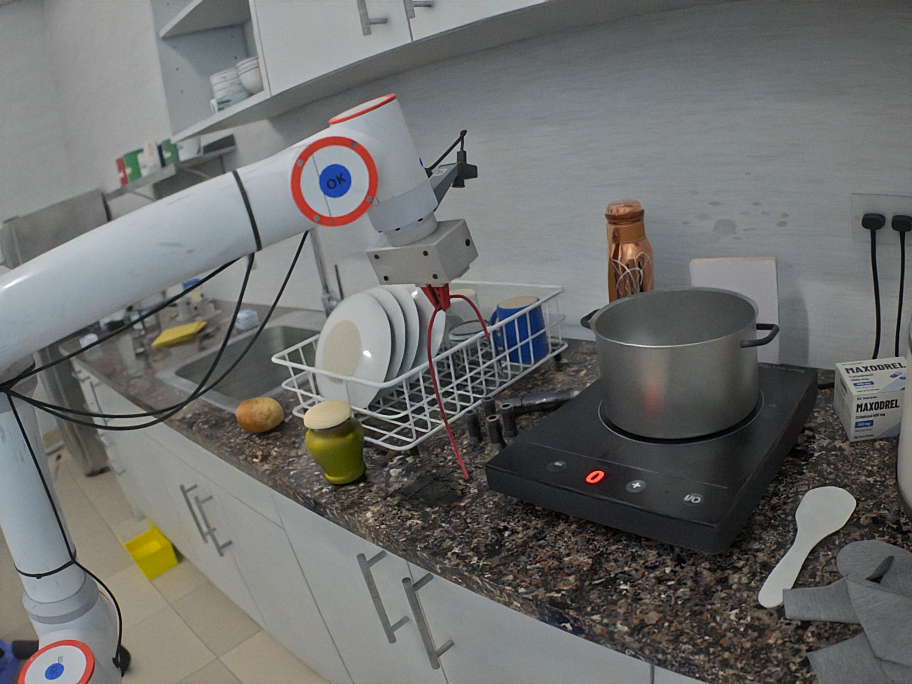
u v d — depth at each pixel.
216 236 0.512
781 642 0.465
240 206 0.517
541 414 0.975
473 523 0.745
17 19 2.981
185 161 1.728
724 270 0.881
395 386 1.046
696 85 0.888
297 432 1.076
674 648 0.498
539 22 0.849
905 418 0.525
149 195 2.514
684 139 0.940
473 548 0.700
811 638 0.457
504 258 1.292
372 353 0.999
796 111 0.796
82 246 0.466
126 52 2.262
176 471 1.559
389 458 0.934
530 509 0.750
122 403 1.773
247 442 1.072
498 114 1.164
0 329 0.429
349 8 0.889
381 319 1.012
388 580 0.898
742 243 0.940
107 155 2.800
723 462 0.639
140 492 2.159
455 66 1.184
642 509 0.602
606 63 0.975
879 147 0.728
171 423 1.258
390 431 1.017
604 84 0.994
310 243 1.747
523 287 1.195
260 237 0.539
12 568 2.247
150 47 2.077
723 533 0.561
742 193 0.908
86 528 2.546
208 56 1.497
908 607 0.424
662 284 1.070
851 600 0.461
